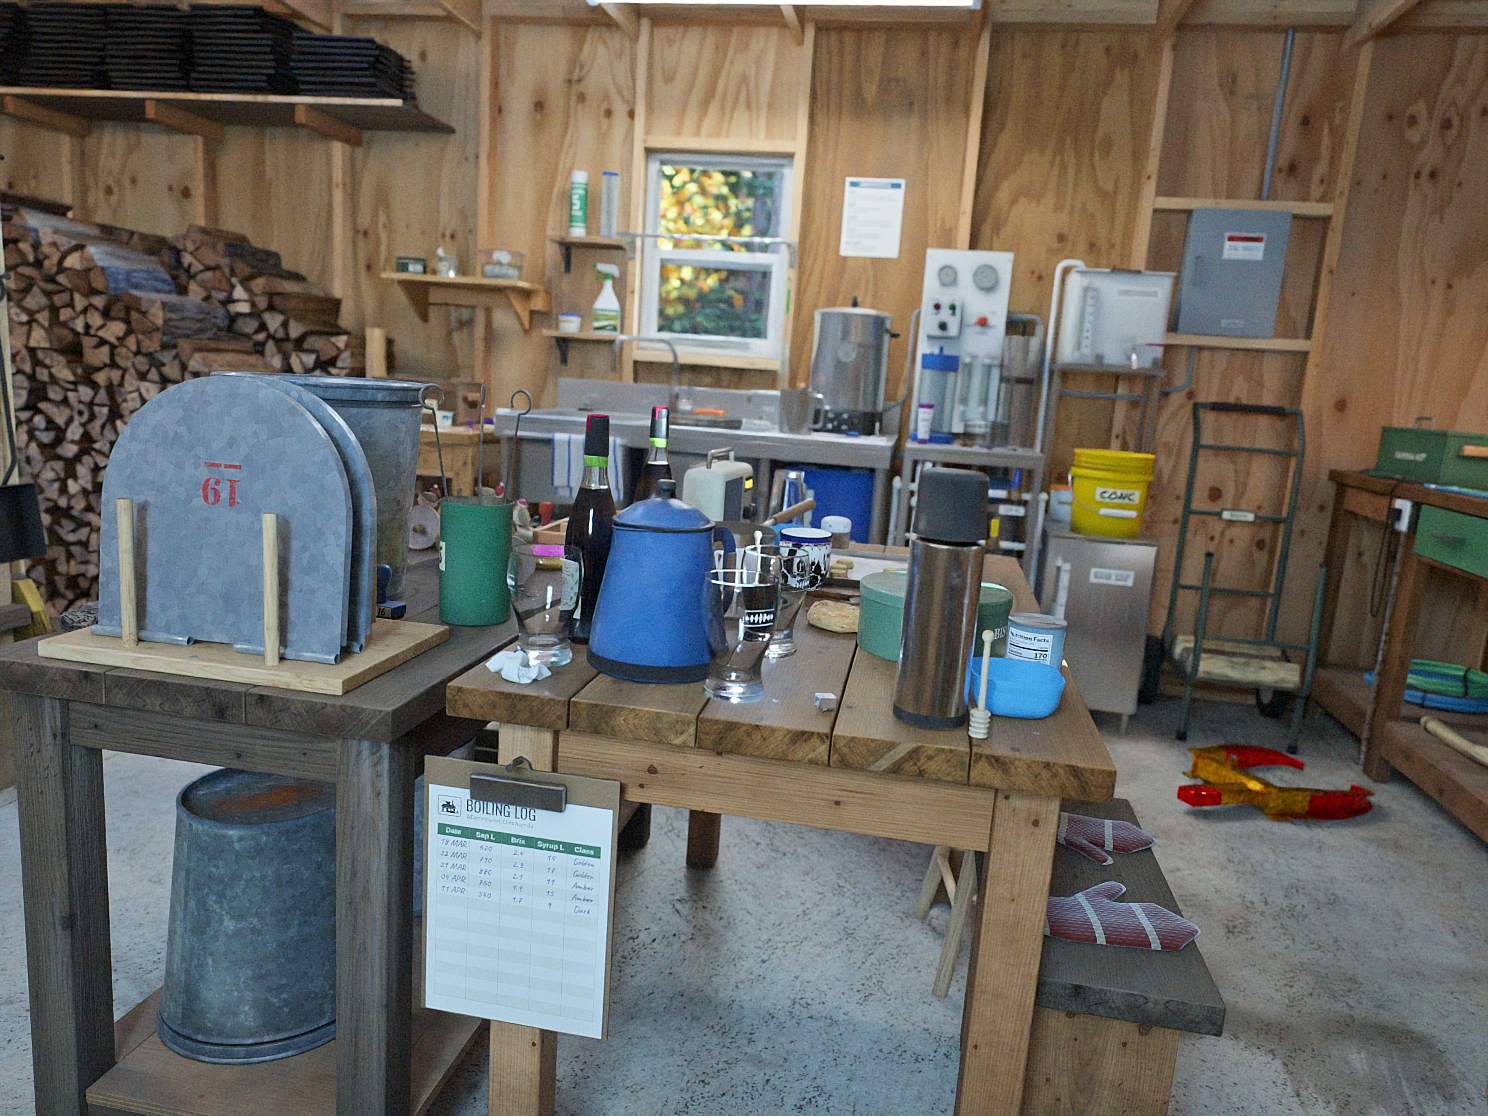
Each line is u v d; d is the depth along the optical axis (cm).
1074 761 100.0
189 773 262.0
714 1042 171.7
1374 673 348.1
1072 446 391.6
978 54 366.7
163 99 391.2
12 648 121.4
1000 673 118.7
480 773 115.2
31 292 370.9
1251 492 382.8
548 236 397.0
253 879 135.4
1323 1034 186.0
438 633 134.3
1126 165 372.1
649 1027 174.4
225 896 135.3
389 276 391.9
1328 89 356.7
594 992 117.6
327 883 141.2
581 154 406.8
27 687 117.4
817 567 167.9
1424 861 261.5
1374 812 291.3
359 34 414.8
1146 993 115.4
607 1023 118.1
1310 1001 196.1
